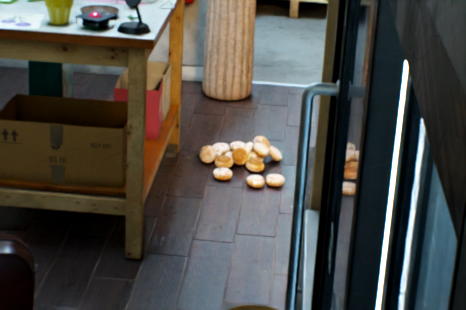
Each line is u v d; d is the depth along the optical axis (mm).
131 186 3835
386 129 938
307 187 4683
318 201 2266
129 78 3687
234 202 4494
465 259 329
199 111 5593
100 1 4070
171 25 4763
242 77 5755
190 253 4018
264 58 6629
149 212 4350
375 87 925
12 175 3959
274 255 4047
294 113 5649
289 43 7006
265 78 6224
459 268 339
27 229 4141
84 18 3638
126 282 3774
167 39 6027
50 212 4296
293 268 1632
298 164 1572
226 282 3818
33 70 4549
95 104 4170
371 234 976
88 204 3902
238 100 5806
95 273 3824
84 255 3954
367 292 998
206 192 4578
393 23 904
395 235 988
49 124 3873
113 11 3886
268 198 4554
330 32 2131
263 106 5732
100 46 3680
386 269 1021
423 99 472
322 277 1619
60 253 3958
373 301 1001
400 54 913
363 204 966
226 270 3903
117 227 4198
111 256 3958
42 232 4118
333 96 1587
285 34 7224
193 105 5681
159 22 3814
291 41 7057
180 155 4977
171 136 4956
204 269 3901
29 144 3908
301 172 1574
